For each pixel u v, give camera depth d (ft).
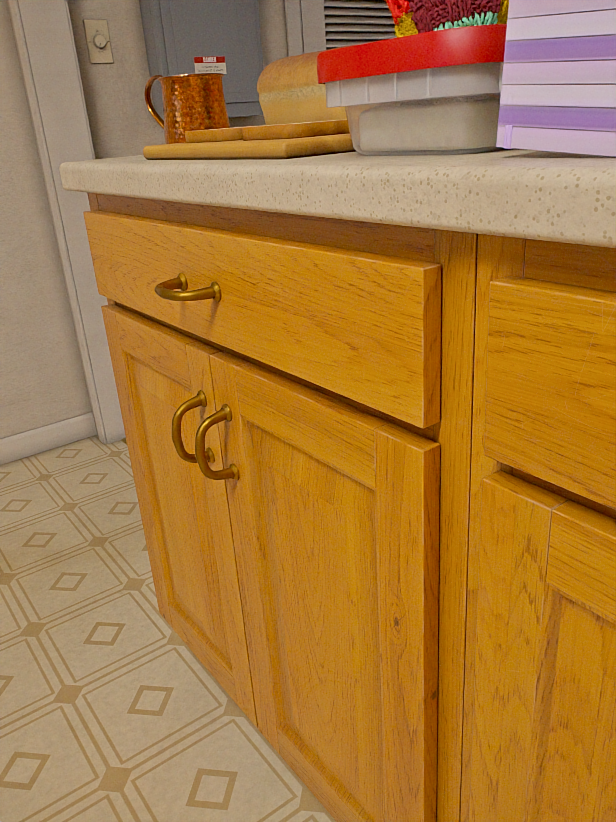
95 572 5.263
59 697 4.110
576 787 1.595
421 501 1.744
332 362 1.888
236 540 2.805
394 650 2.054
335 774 2.724
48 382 7.216
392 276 1.592
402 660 2.034
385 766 2.313
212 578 3.211
